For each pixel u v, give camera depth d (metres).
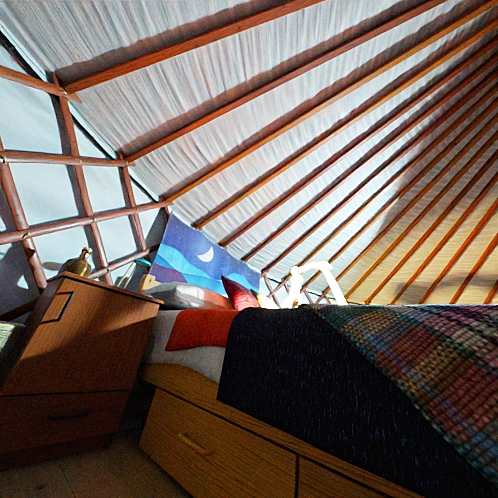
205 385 0.726
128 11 0.882
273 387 0.524
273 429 0.534
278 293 3.001
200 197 1.808
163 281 1.586
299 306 0.698
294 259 2.813
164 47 0.996
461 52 1.390
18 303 0.927
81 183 1.127
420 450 0.334
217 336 0.728
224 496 0.538
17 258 0.918
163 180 1.596
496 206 2.175
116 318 0.851
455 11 1.213
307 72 1.270
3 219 0.867
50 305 0.694
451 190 2.174
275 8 0.978
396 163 1.953
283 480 0.476
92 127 1.204
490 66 1.459
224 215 2.056
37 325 0.672
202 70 1.125
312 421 0.441
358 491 0.397
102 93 1.093
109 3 0.849
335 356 0.470
